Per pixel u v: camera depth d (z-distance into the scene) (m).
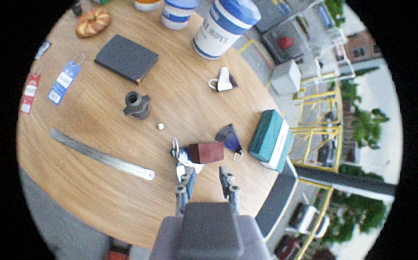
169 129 0.281
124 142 0.232
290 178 1.071
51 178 0.126
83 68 0.158
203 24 0.205
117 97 0.215
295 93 2.293
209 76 0.323
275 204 1.033
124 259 0.574
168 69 0.266
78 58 0.143
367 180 0.512
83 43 0.139
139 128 0.247
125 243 0.854
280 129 0.410
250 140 0.412
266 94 0.450
